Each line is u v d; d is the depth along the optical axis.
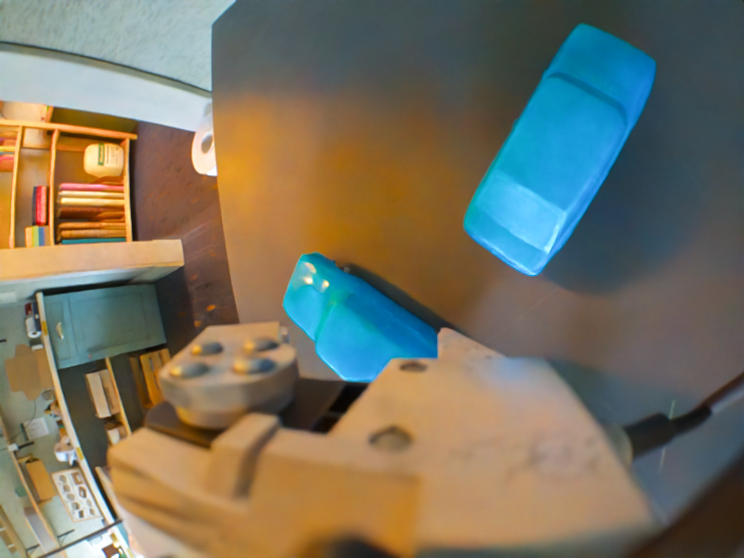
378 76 0.145
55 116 1.565
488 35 0.115
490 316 0.133
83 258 1.265
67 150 1.859
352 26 0.149
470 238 0.134
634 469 0.101
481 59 0.119
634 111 0.075
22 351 1.225
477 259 0.133
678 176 0.085
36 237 1.468
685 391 0.090
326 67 0.160
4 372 1.303
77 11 0.181
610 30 0.087
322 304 0.145
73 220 1.962
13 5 0.115
